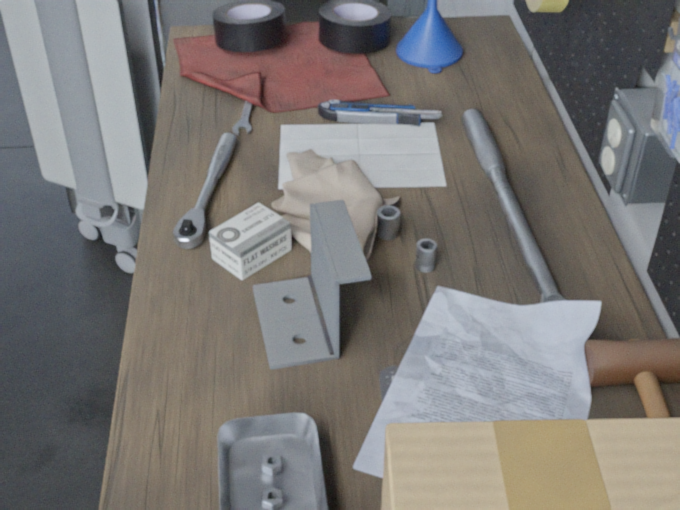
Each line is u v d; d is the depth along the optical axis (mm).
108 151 2229
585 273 1163
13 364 2273
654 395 964
